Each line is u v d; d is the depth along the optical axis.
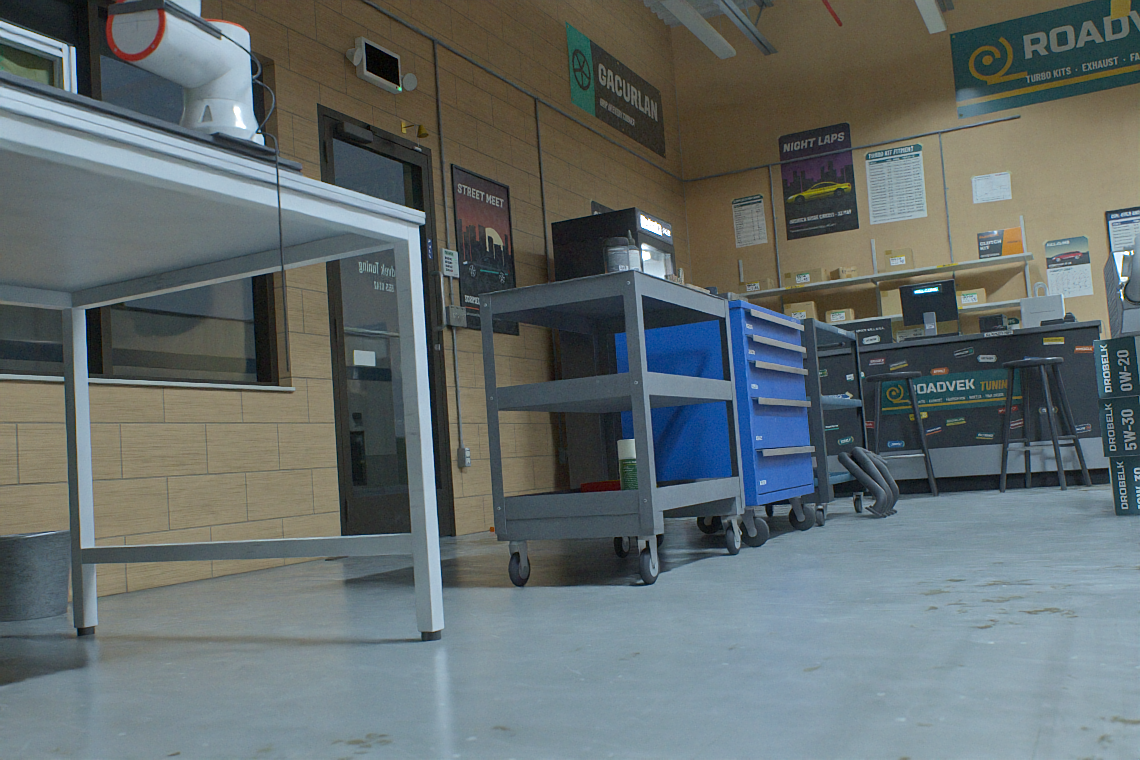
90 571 2.711
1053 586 2.308
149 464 3.930
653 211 8.763
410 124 5.692
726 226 9.291
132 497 3.847
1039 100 8.175
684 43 9.527
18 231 2.090
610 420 3.790
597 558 3.778
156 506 3.939
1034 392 6.289
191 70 1.770
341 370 4.975
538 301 3.028
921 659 1.648
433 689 1.693
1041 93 8.168
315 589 3.414
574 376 6.499
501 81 6.648
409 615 2.610
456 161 6.074
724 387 3.490
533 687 1.652
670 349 3.858
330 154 5.060
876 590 2.447
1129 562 2.612
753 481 3.701
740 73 9.279
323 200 2.009
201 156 1.735
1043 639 1.734
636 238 6.341
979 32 8.389
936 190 8.501
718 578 2.908
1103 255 7.942
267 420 4.503
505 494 6.195
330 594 3.230
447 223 5.889
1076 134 8.052
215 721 1.576
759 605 2.346
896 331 8.605
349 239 2.313
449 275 5.848
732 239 9.262
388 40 5.585
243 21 4.614
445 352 5.777
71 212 1.980
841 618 2.091
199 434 4.160
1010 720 1.263
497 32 6.664
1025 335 6.322
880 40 8.740
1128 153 7.889
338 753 1.339
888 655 1.697
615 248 2.962
